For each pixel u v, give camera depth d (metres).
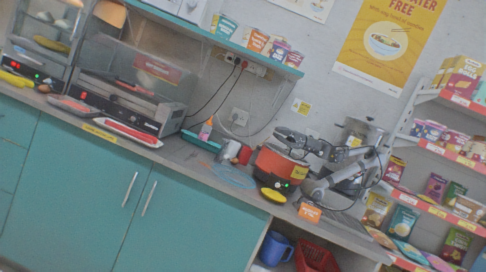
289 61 1.560
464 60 1.444
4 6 1.857
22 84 1.338
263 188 1.358
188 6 1.430
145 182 1.290
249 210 1.265
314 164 1.811
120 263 1.346
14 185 1.344
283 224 1.841
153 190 1.248
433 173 1.715
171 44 1.798
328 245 1.802
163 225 1.306
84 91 1.451
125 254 1.338
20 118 1.304
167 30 1.790
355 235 1.332
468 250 1.753
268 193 1.368
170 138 1.613
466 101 1.441
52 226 1.353
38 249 1.373
